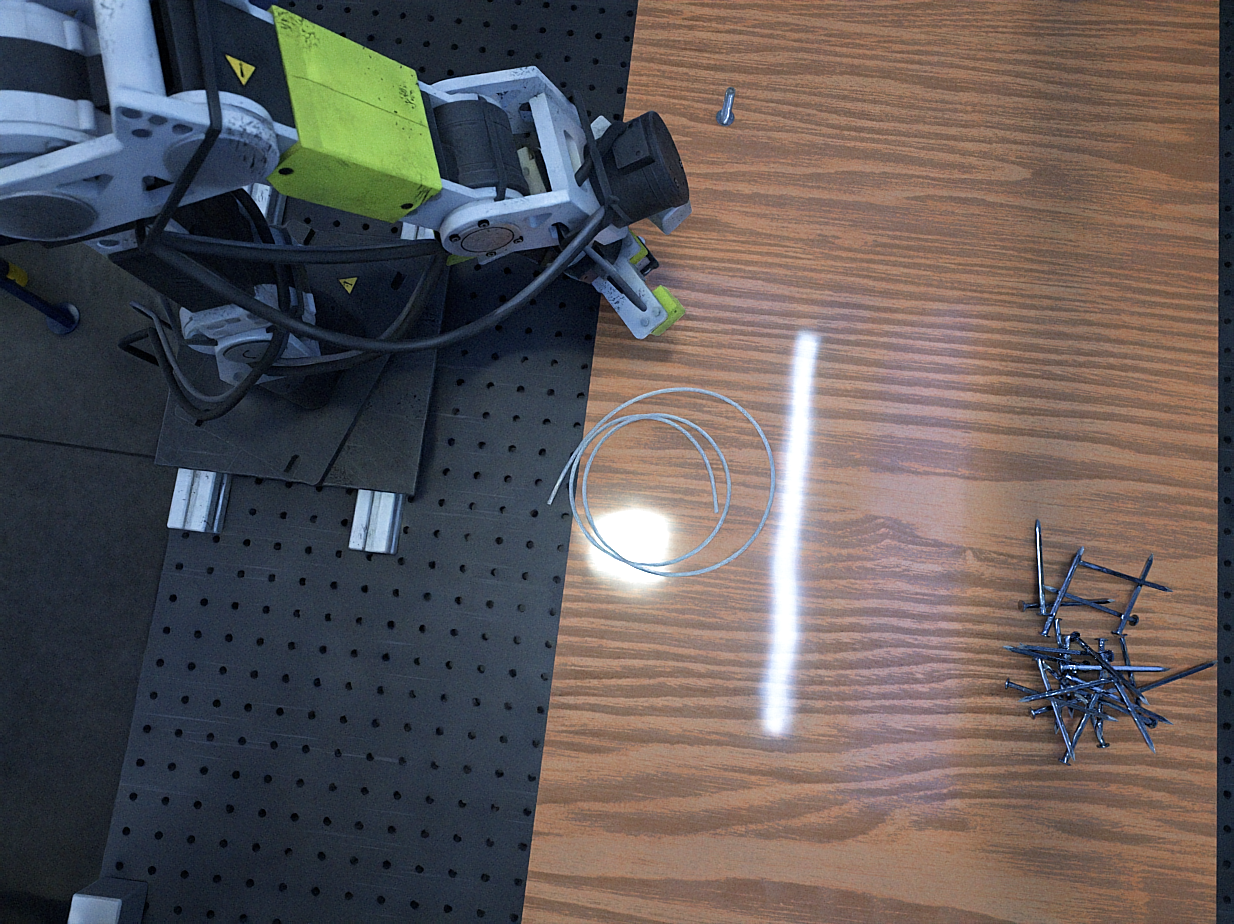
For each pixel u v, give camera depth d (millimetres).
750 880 627
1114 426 681
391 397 652
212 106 302
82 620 1412
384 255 437
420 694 651
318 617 661
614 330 696
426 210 423
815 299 700
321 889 628
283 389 585
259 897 628
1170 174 716
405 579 665
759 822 633
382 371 649
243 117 310
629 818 634
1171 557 664
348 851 632
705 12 743
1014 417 683
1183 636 654
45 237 342
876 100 728
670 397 687
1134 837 630
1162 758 639
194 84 307
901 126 724
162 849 633
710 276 703
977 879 626
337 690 651
